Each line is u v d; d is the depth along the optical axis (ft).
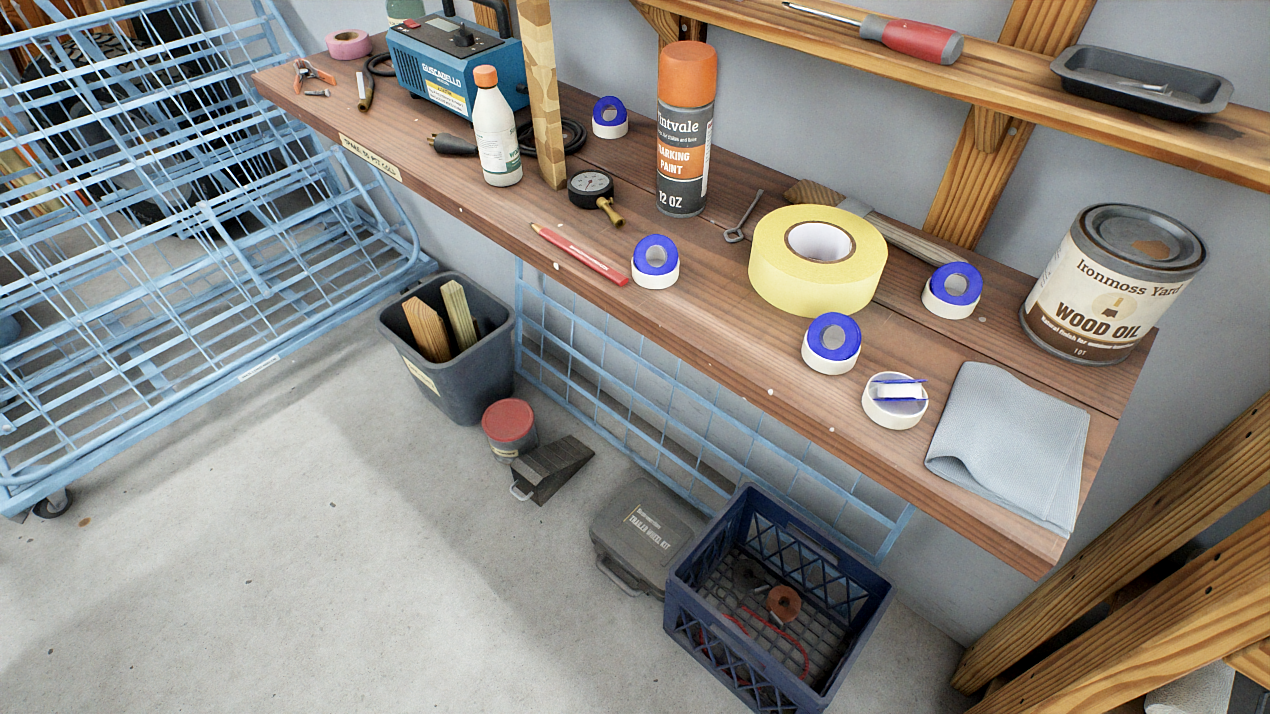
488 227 2.702
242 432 5.500
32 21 7.352
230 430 5.515
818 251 2.449
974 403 1.871
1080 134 1.738
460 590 4.532
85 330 5.762
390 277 6.128
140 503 5.022
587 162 3.010
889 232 2.516
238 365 5.360
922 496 1.808
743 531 4.521
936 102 2.416
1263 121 1.678
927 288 2.253
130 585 4.563
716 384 4.502
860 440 1.877
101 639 4.304
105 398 5.208
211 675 4.145
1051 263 2.071
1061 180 2.275
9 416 5.626
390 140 3.130
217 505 5.008
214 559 4.698
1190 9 1.805
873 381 1.893
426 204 6.154
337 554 4.723
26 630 4.346
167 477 5.187
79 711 4.001
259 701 4.038
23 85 4.598
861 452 1.880
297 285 6.854
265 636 4.315
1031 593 3.544
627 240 2.559
